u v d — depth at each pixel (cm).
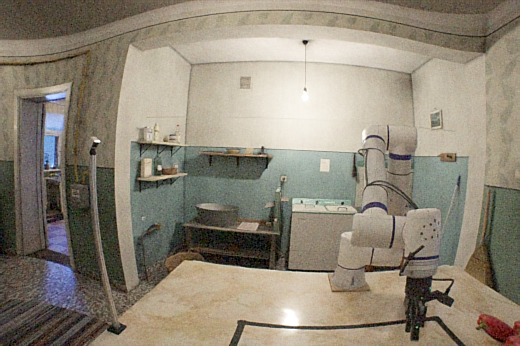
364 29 169.4
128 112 213.6
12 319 141.2
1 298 160.9
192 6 183.6
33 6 157.4
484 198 158.6
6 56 216.7
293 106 336.4
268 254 310.7
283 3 176.1
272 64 337.3
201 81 350.1
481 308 85.8
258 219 347.5
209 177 353.5
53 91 207.1
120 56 195.2
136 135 231.9
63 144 205.7
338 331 84.6
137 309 88.6
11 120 219.6
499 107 144.4
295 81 334.7
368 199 76.2
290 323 93.1
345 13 170.5
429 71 254.1
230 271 144.9
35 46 210.2
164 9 184.4
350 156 329.9
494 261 142.4
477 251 154.2
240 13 180.5
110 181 199.7
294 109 336.4
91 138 66.3
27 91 212.5
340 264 126.5
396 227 63.3
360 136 327.2
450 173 218.6
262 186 345.2
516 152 131.5
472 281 107.8
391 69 314.1
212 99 349.0
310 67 331.4
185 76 336.0
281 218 343.8
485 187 158.3
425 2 144.7
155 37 190.4
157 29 189.6
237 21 181.0
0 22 181.3
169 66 284.5
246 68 341.8
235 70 343.7
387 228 64.1
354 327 86.0
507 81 138.3
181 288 117.1
